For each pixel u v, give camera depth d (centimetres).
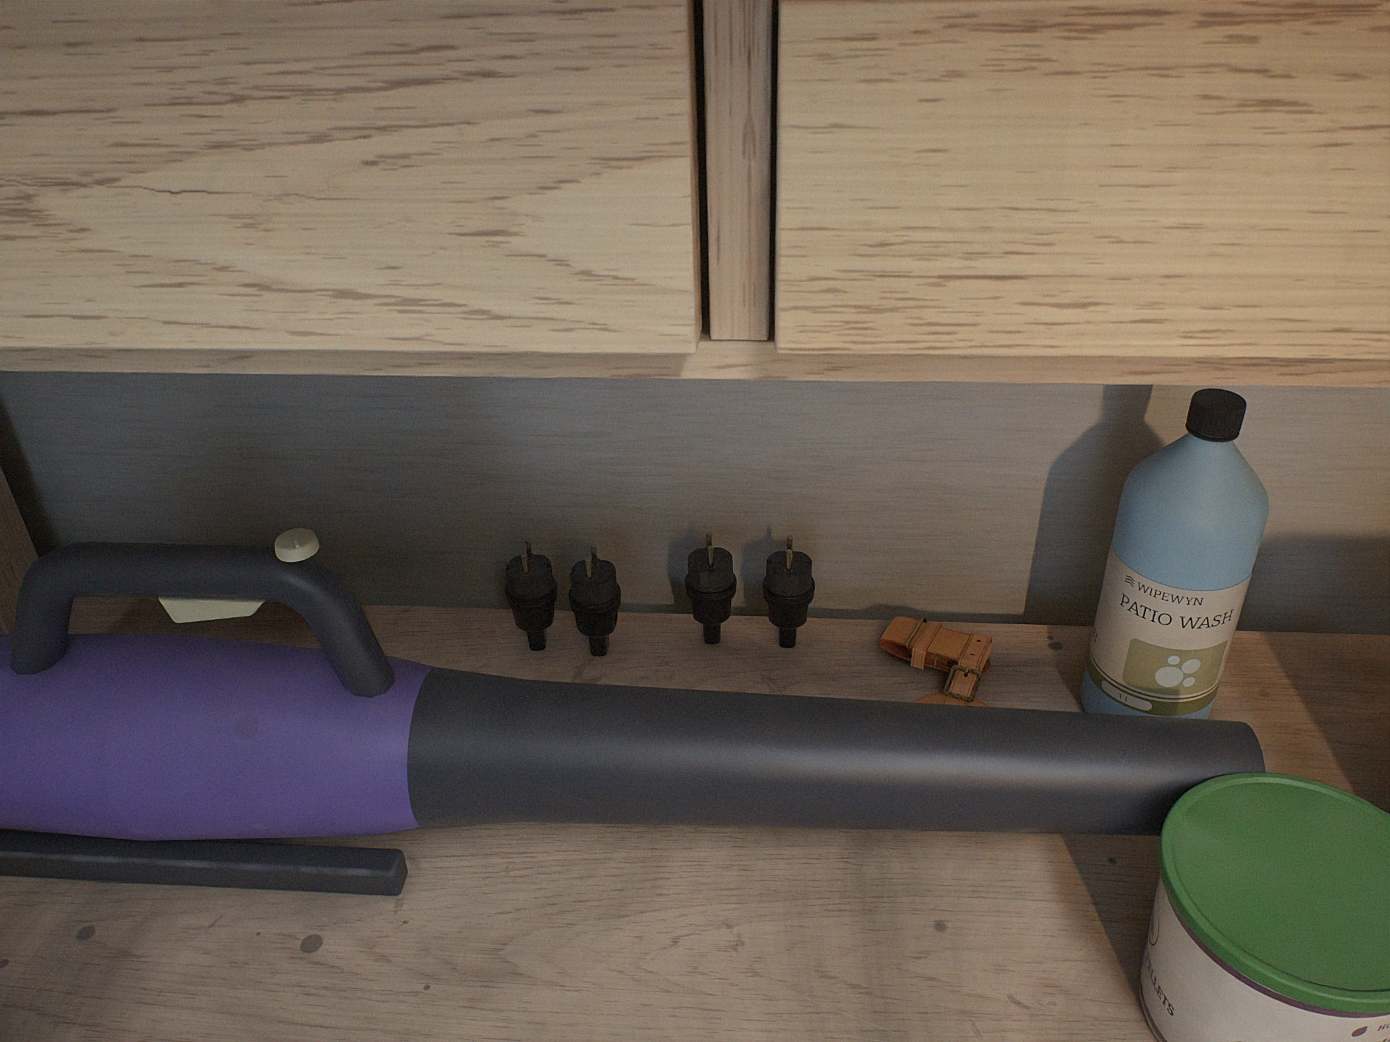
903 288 29.1
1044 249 28.2
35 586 68.2
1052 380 31.6
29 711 70.9
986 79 26.2
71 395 98.1
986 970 69.9
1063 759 68.1
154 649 73.6
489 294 30.1
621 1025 67.7
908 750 68.7
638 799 69.9
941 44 25.8
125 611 101.4
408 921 74.1
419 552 104.2
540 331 30.6
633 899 74.9
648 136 27.5
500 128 27.7
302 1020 68.6
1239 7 24.9
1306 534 95.3
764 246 30.2
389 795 70.2
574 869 77.0
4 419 100.0
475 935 73.0
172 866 75.6
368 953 72.2
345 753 69.5
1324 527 94.8
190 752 69.7
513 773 69.9
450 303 30.3
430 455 98.3
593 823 73.0
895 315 29.5
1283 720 86.2
